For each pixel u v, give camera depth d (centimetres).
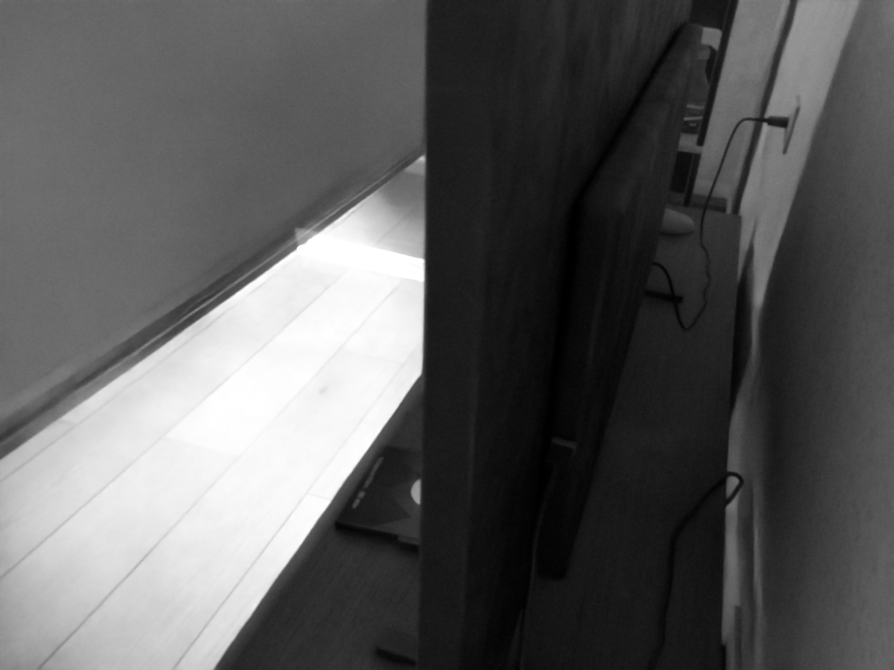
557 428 57.3
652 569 80.2
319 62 101.3
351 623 72.5
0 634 126.5
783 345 91.5
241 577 136.5
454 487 36.0
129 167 73.3
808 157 108.1
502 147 28.1
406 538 79.8
